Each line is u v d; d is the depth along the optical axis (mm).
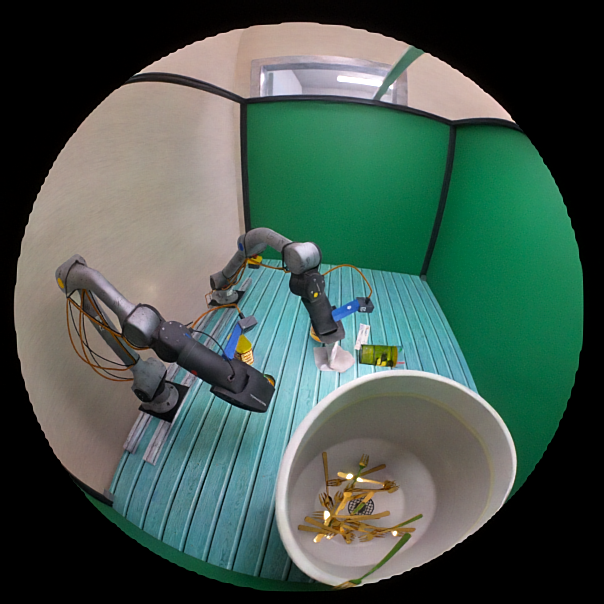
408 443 436
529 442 300
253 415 621
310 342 871
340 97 798
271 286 1184
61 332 408
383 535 320
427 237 1185
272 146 1026
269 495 437
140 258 743
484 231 693
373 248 1293
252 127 968
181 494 405
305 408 647
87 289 367
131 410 713
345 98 801
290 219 1268
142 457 462
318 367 770
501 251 593
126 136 483
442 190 996
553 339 324
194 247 1127
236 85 1029
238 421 602
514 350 498
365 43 683
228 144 1239
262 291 1145
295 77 2486
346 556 264
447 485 317
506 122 313
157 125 608
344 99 801
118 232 605
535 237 403
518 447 342
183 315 1102
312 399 673
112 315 630
